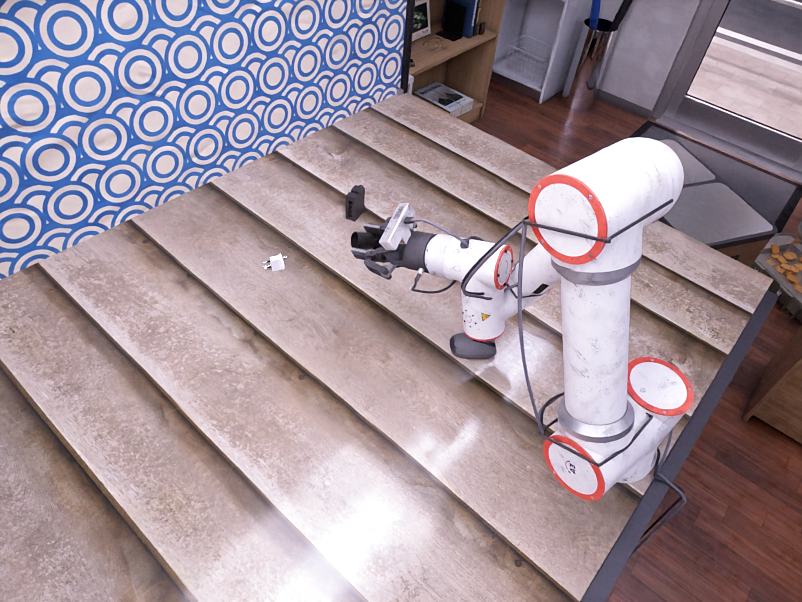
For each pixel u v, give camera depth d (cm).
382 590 89.5
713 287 144.8
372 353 121.0
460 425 111.0
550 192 69.3
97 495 95.7
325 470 102.2
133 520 93.4
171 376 112.8
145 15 119.4
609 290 73.3
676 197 73.3
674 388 95.2
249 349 118.9
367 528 95.9
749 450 197.1
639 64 339.0
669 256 151.6
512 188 166.5
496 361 122.5
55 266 130.0
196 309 125.0
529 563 94.3
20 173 117.1
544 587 92.0
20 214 121.6
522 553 95.3
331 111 178.4
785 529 178.6
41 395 107.4
